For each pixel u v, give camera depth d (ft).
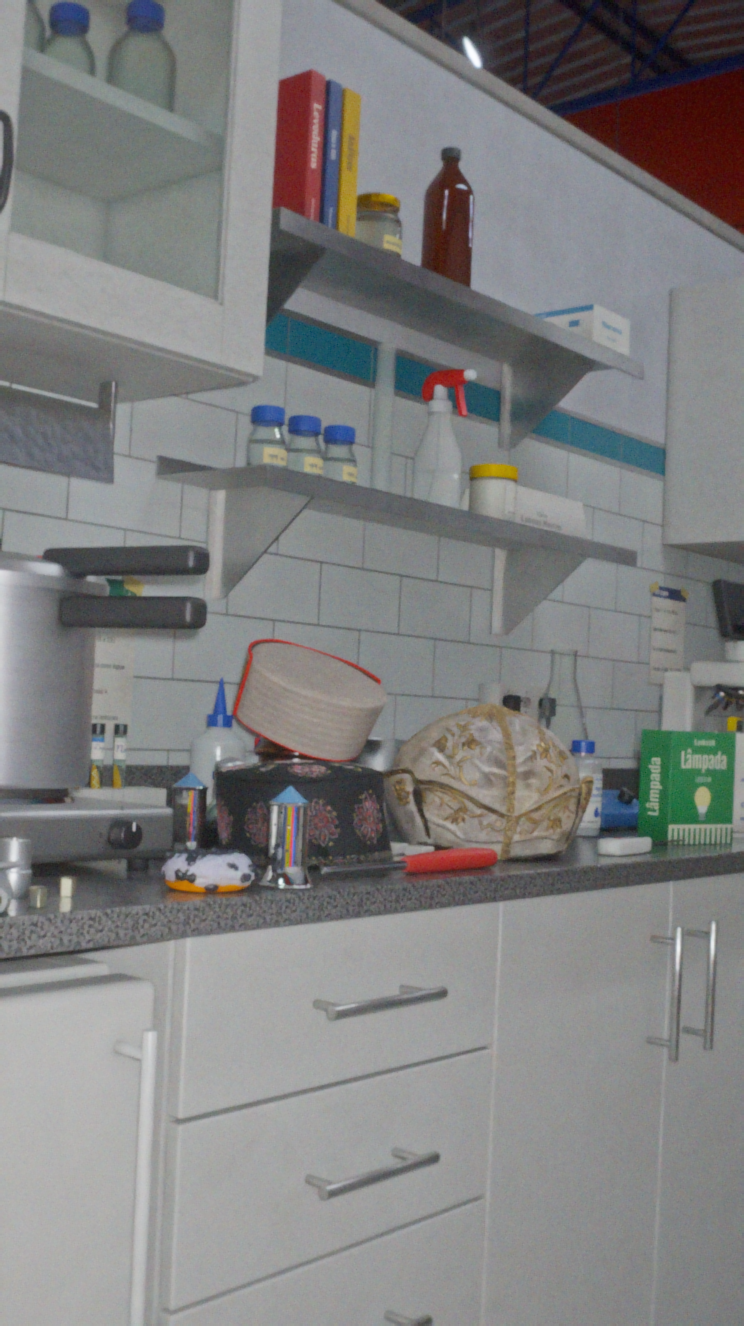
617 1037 5.831
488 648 8.623
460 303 7.174
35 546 6.113
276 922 4.168
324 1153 4.481
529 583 8.514
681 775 6.680
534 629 8.995
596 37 39.278
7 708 4.366
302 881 4.312
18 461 5.429
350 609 7.666
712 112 40.320
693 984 6.324
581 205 9.380
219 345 5.557
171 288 5.383
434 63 8.181
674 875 5.976
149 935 3.800
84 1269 3.697
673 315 10.253
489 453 8.615
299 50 7.325
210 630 6.893
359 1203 4.612
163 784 6.578
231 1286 4.176
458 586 8.391
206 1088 4.096
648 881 5.811
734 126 39.852
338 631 7.594
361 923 4.607
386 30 7.837
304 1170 4.412
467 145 8.426
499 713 5.687
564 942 5.520
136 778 6.456
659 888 6.081
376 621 7.830
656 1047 6.078
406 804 5.597
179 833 4.979
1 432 5.381
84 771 4.648
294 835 4.314
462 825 5.461
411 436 8.047
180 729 6.752
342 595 7.616
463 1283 5.046
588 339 8.085
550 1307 5.477
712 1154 6.487
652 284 10.095
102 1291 3.742
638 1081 5.966
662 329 10.206
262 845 4.862
